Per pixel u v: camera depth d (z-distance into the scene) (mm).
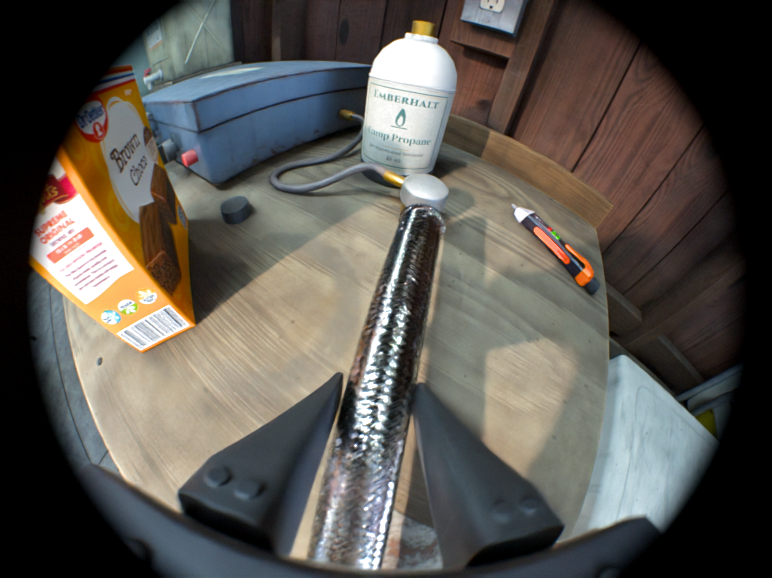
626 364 209
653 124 203
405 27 322
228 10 269
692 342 358
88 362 107
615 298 454
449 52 335
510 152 355
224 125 188
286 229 221
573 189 330
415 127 217
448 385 161
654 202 293
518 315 203
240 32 429
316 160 290
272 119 235
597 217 331
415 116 206
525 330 195
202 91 160
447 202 283
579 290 239
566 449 138
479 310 200
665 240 315
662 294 379
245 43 465
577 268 237
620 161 299
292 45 404
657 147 224
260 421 129
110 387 106
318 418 62
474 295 208
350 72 270
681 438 148
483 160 393
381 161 257
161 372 128
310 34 400
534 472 128
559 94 289
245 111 196
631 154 273
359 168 233
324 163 301
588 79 233
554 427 149
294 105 246
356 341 170
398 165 256
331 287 192
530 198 341
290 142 284
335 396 85
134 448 91
